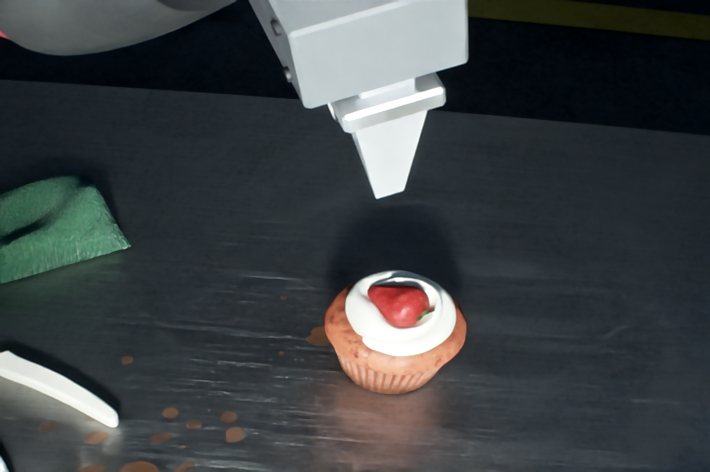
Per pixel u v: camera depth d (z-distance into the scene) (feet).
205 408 2.516
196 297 2.677
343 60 1.392
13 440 2.443
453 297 2.525
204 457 2.450
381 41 1.380
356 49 1.380
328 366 2.594
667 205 2.923
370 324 2.401
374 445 2.490
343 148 2.962
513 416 2.551
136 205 2.818
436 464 2.474
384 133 1.587
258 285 2.706
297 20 1.327
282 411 2.523
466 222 2.849
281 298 2.689
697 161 3.016
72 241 2.665
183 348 2.598
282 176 2.897
